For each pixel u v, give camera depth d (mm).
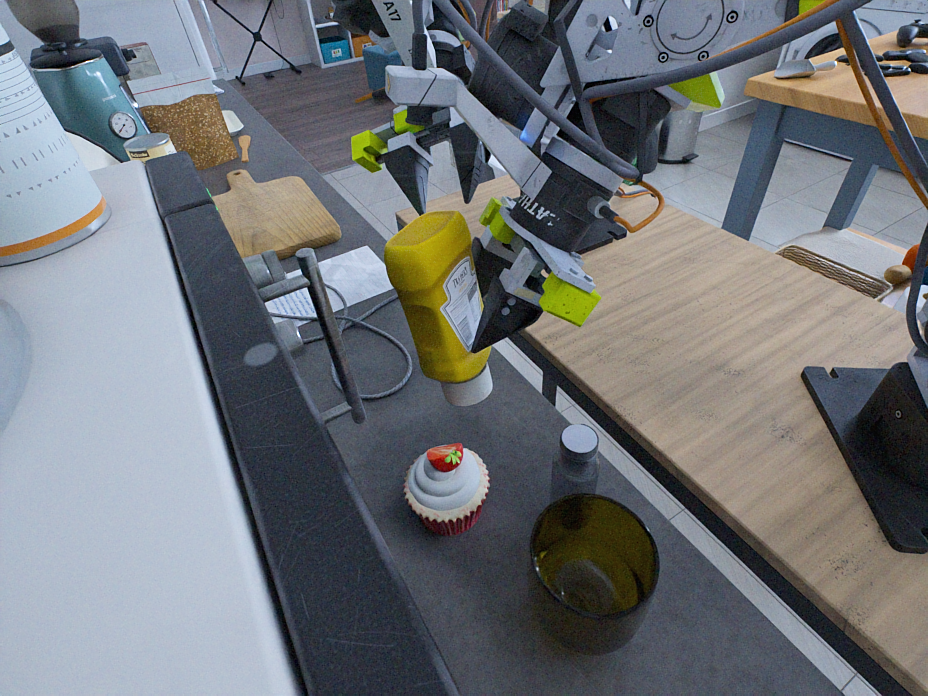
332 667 111
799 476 408
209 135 1011
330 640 115
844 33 244
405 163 422
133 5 1425
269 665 111
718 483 408
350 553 131
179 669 111
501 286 331
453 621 355
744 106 3434
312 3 5384
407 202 2865
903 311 1242
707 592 357
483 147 417
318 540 134
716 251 658
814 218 2418
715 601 352
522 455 455
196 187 318
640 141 302
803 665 320
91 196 275
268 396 175
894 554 357
